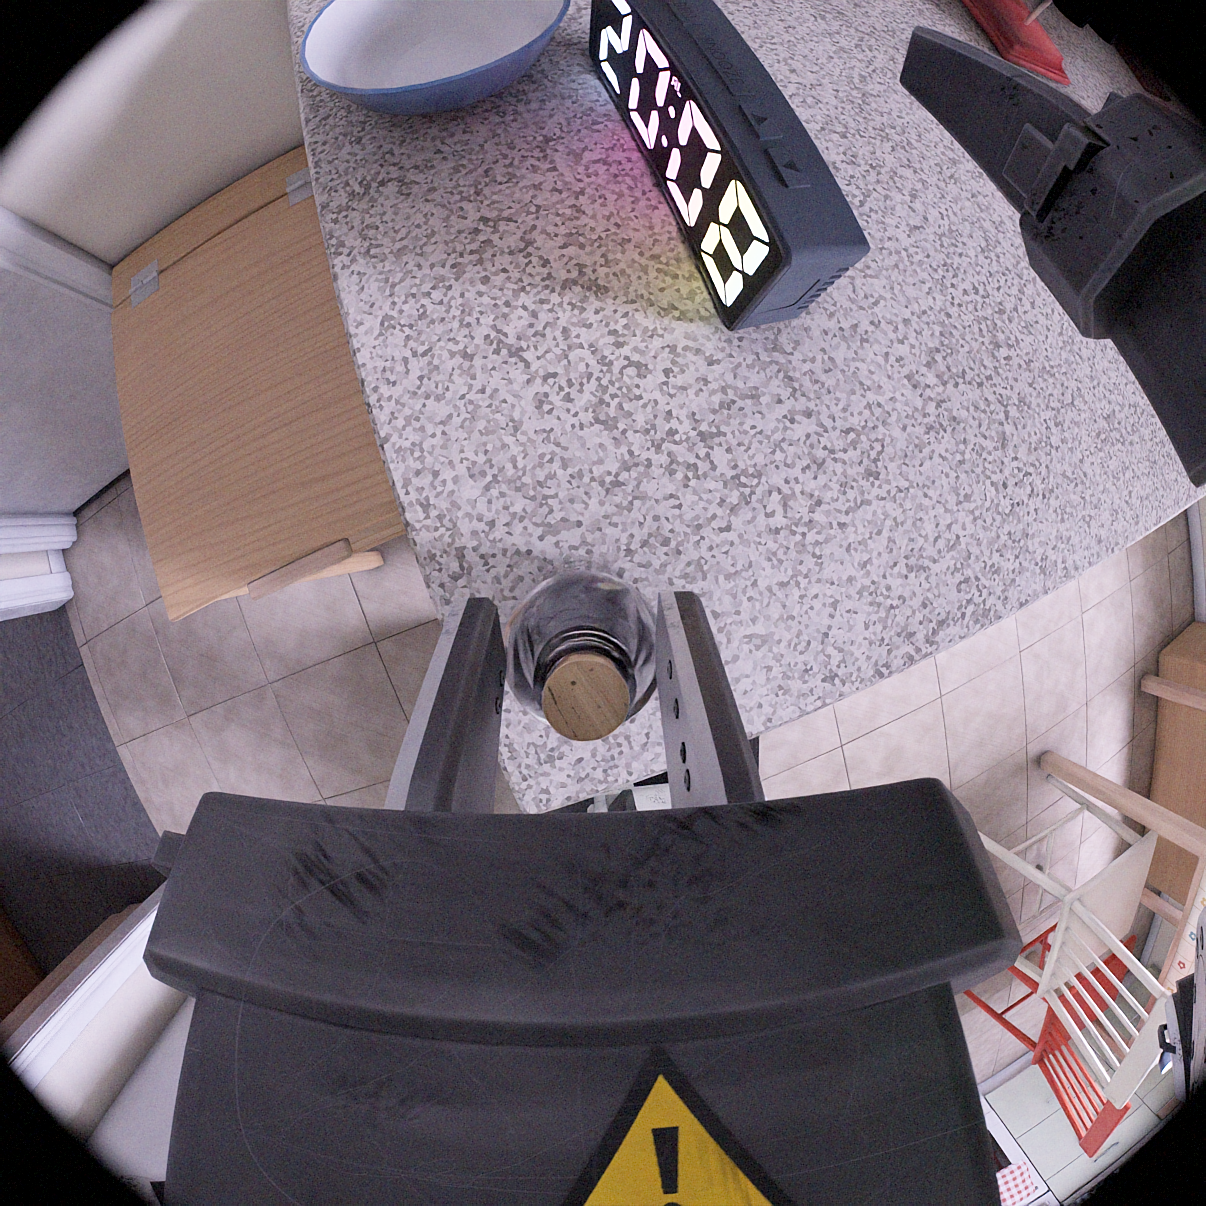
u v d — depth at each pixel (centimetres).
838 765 119.2
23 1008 52.9
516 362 17.9
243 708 107.3
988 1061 150.8
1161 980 69.6
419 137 16.2
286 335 40.7
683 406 18.6
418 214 16.8
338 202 16.4
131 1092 50.2
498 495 18.5
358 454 42.8
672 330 18.2
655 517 19.0
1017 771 125.1
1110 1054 54.5
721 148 12.1
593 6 12.8
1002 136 6.7
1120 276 5.7
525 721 19.6
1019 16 14.0
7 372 41.1
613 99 16.5
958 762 122.3
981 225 18.2
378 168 16.3
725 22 10.7
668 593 11.2
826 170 11.8
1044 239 6.8
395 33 13.7
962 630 20.5
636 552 19.1
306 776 110.4
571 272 17.6
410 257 17.0
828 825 5.2
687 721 8.0
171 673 104.8
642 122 15.7
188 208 37.0
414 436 18.0
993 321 18.9
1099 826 133.5
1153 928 150.1
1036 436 19.7
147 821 108.8
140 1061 60.3
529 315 17.7
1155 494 20.7
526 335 17.8
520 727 19.6
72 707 103.0
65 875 108.9
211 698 106.4
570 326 17.9
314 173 16.0
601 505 18.8
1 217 18.3
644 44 11.9
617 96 16.3
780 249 12.1
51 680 101.3
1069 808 130.0
